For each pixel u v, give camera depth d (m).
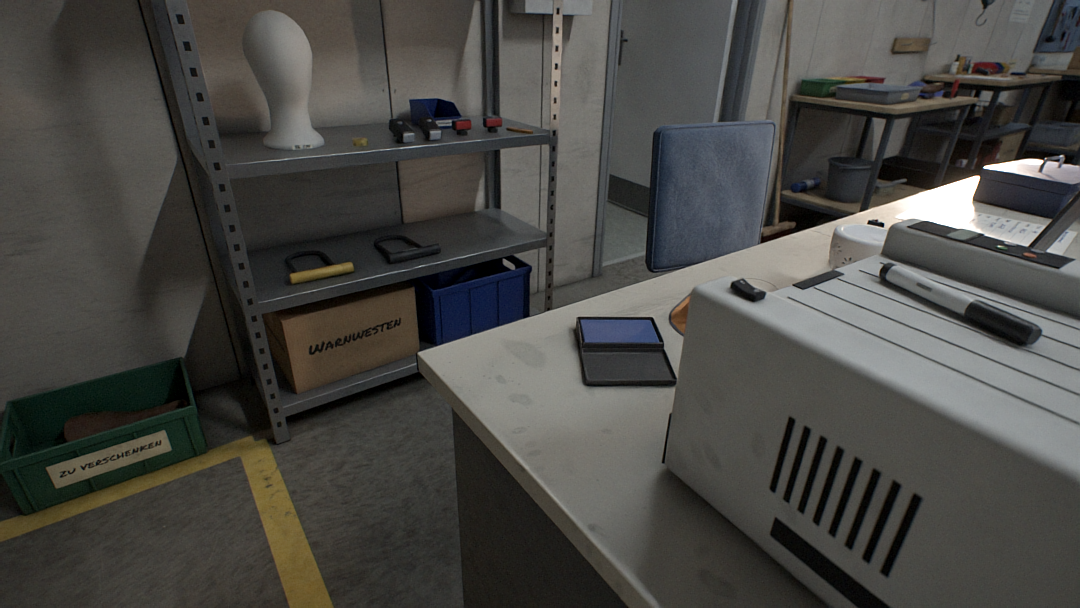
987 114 3.806
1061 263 0.510
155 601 1.203
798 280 0.952
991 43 4.530
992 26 4.419
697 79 3.078
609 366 0.690
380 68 1.812
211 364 1.849
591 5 2.066
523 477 0.540
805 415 0.384
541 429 0.585
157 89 1.498
